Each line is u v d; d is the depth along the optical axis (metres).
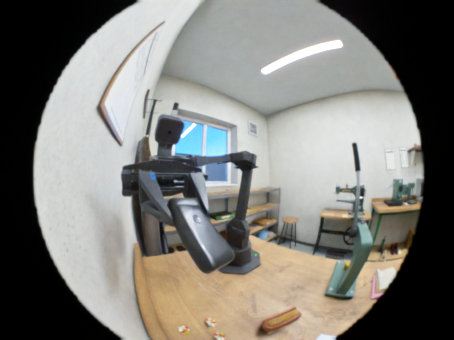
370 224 0.774
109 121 0.122
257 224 1.967
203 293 0.239
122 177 0.124
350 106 1.048
